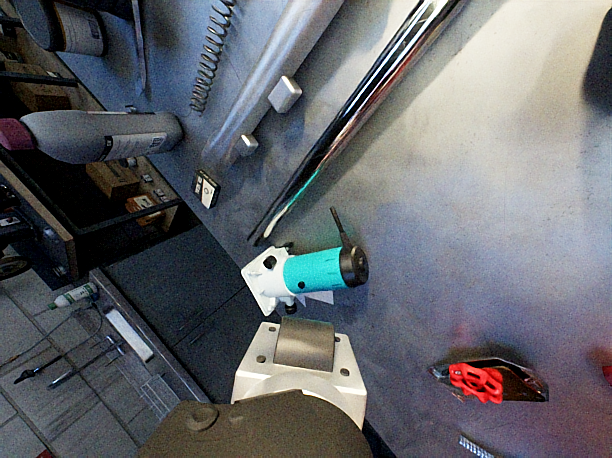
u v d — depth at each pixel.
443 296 0.339
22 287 1.507
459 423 0.428
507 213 0.260
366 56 0.264
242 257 0.552
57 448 1.304
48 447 1.292
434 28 0.207
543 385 0.296
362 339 0.464
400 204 0.314
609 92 0.196
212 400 1.301
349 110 0.264
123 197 1.992
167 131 0.439
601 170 0.215
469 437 0.430
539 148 0.227
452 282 0.323
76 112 0.343
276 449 0.077
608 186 0.217
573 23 0.191
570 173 0.224
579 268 0.251
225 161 0.390
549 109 0.214
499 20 0.207
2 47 2.100
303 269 0.365
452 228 0.294
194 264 1.616
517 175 0.242
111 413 1.461
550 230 0.248
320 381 0.125
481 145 0.246
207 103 0.409
